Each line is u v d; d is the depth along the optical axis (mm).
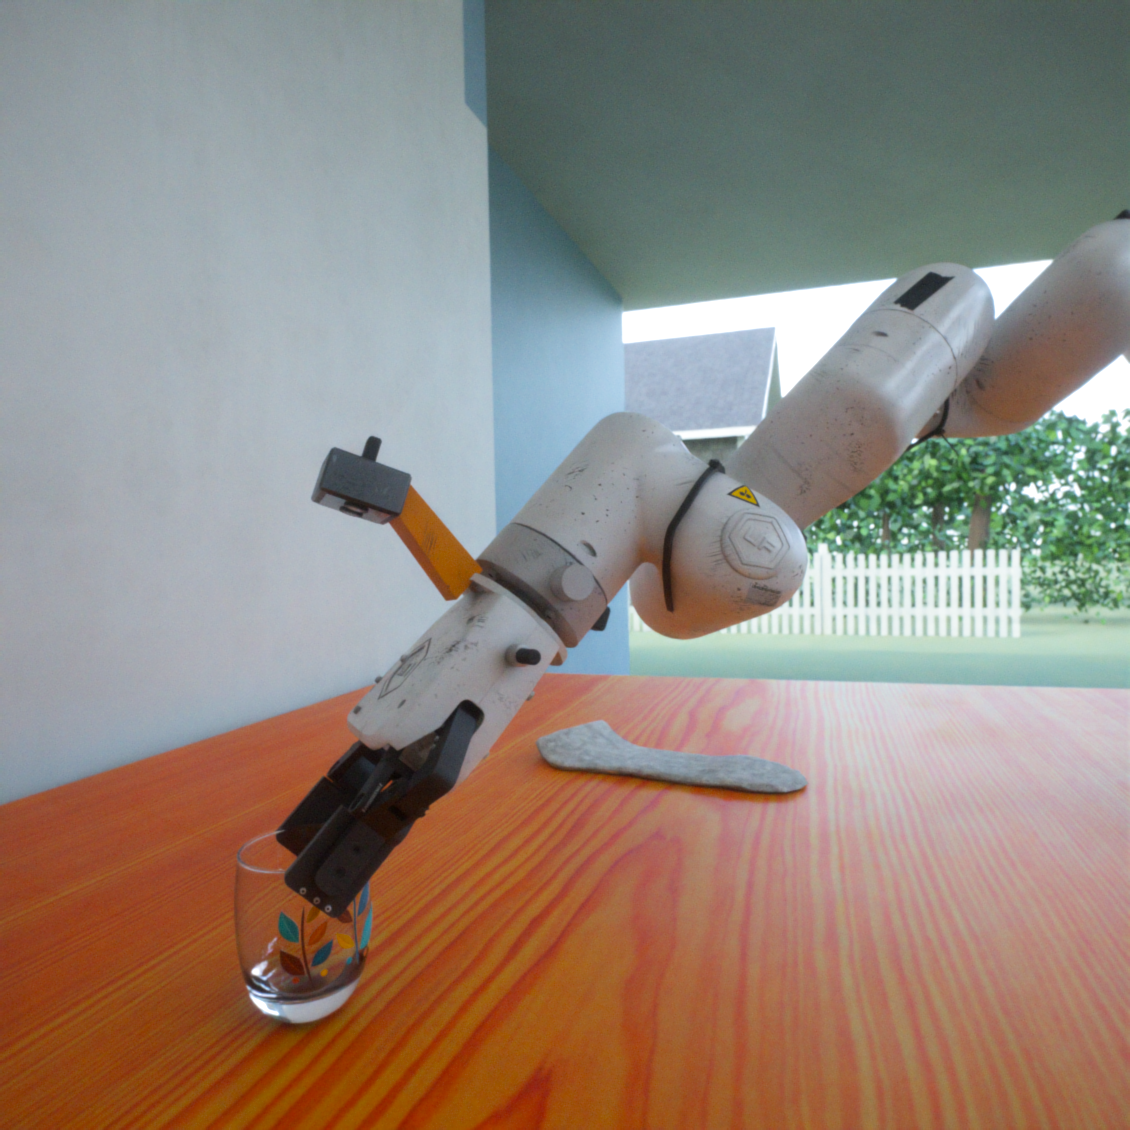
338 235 1291
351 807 343
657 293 5661
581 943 429
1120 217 548
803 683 1219
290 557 1170
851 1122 289
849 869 518
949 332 492
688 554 411
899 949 413
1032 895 471
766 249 4849
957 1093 302
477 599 398
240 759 832
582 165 3733
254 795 706
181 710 970
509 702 369
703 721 970
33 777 785
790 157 3688
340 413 1294
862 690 1149
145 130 922
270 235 1132
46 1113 299
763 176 3878
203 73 1008
